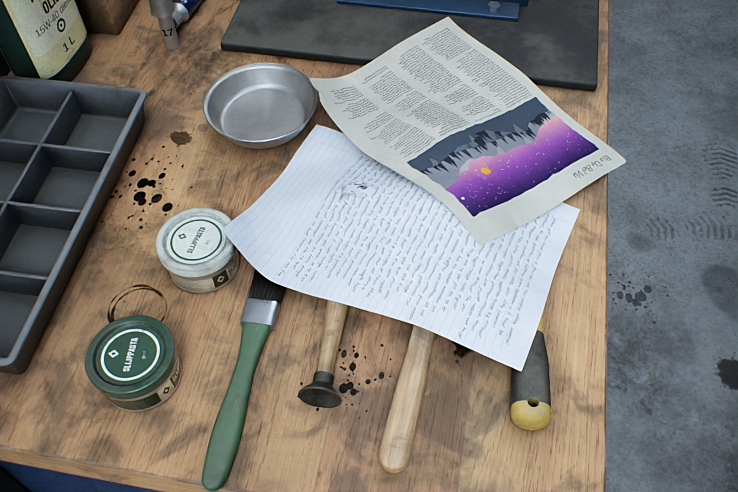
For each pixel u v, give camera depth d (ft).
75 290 2.258
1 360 1.973
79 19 2.784
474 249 2.184
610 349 5.229
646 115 6.586
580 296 2.209
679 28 7.283
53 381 2.079
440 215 2.243
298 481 1.900
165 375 1.946
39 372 2.097
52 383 2.076
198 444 1.963
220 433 1.933
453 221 2.228
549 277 2.217
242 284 2.258
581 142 2.562
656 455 4.775
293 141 2.609
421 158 2.414
